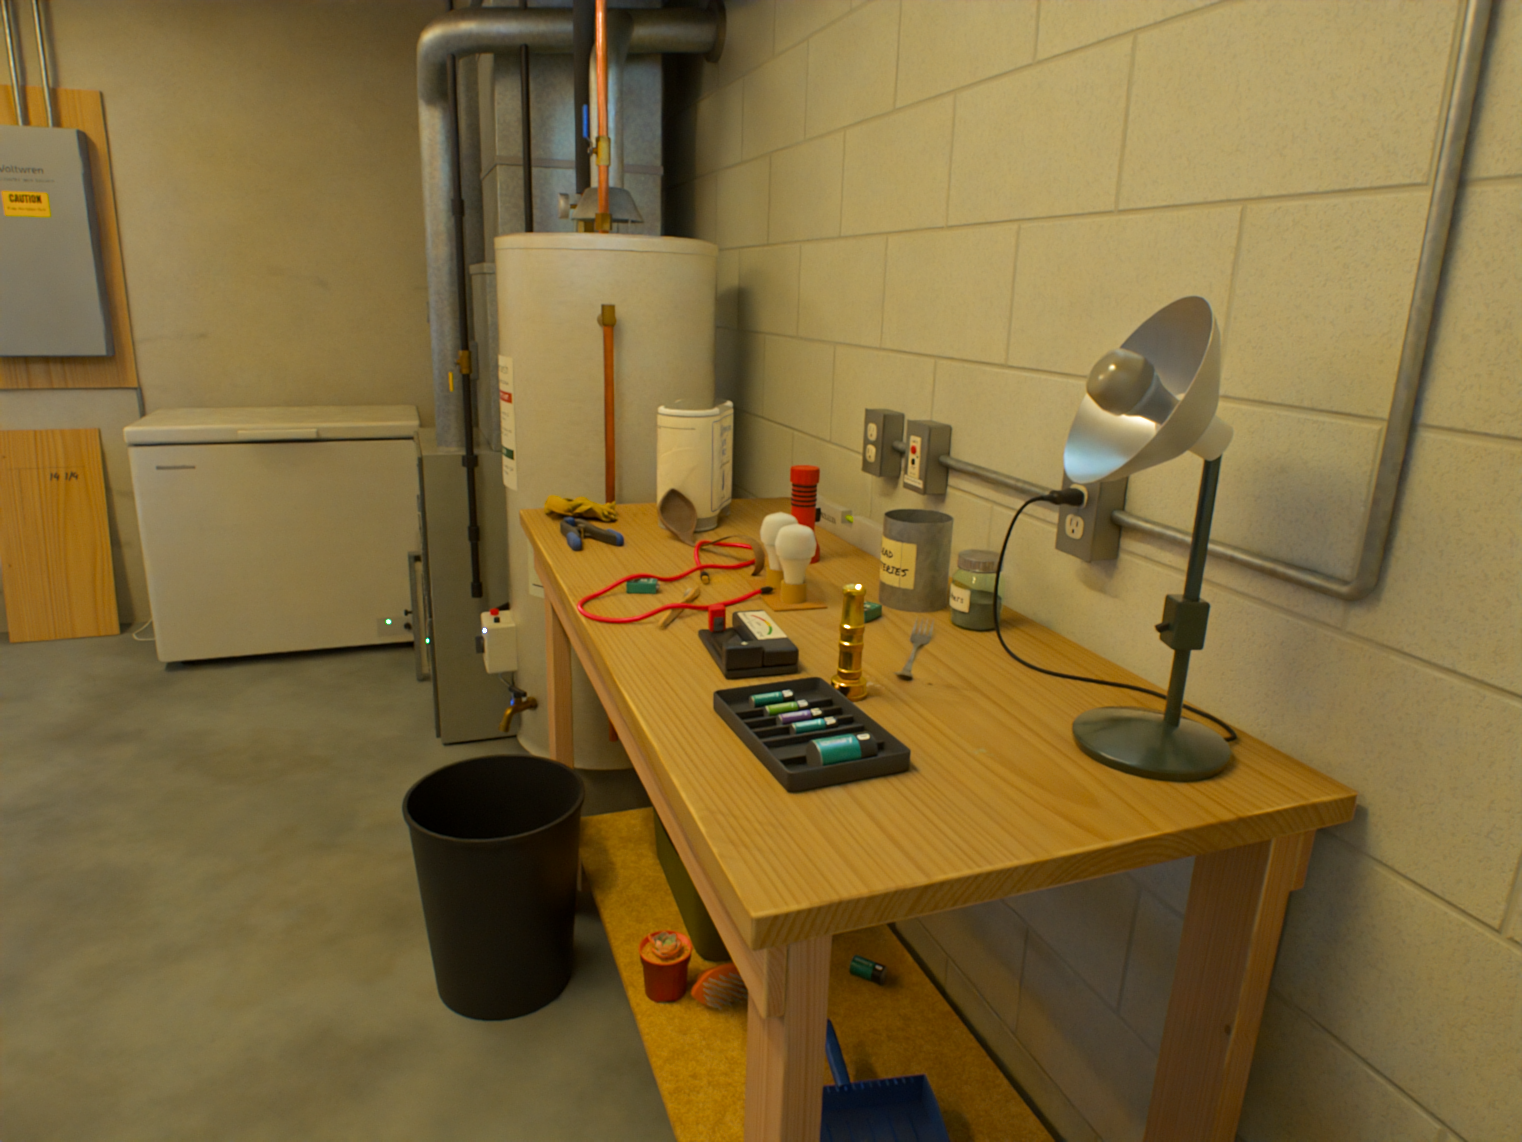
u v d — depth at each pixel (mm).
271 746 2828
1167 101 1092
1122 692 1127
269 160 3545
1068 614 1326
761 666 1137
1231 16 1000
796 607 1386
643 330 2078
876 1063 1488
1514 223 758
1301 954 999
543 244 2023
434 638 2764
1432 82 810
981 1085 1451
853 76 1812
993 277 1436
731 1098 1415
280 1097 1605
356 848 2332
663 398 2141
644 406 2123
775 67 2162
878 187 1751
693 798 863
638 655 1197
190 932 2006
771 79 2189
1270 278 981
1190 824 843
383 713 3071
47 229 3267
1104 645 1261
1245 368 1019
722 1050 1505
